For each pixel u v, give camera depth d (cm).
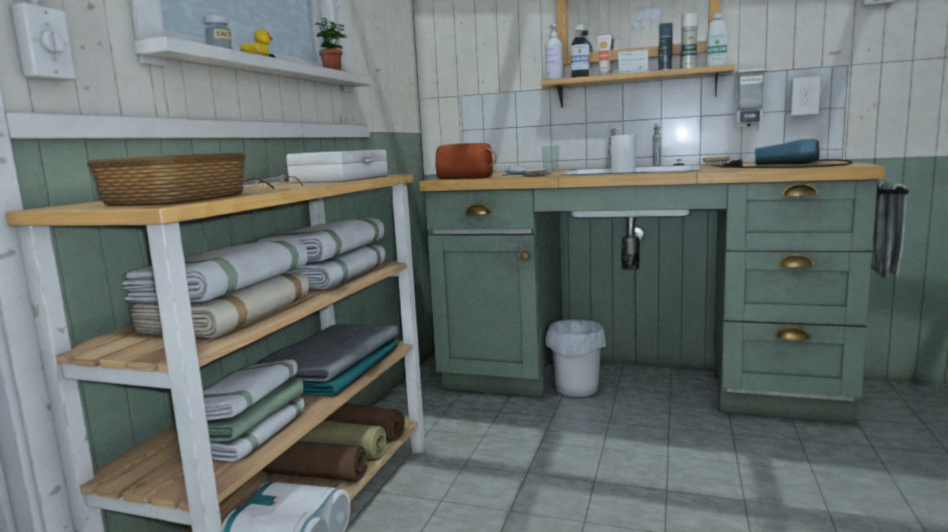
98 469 122.2
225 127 157.6
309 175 158.3
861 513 156.9
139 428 135.0
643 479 177.6
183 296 101.7
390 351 185.4
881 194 199.0
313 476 163.5
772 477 175.3
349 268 159.6
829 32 222.7
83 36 121.2
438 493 175.7
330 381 153.2
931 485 167.6
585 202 212.7
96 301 124.6
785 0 225.1
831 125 228.2
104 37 125.6
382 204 244.4
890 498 162.7
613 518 160.0
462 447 202.0
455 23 265.0
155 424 139.2
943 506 158.1
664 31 230.6
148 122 134.7
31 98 111.7
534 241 221.6
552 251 252.6
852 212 188.4
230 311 117.6
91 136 121.7
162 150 140.0
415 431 196.8
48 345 111.2
